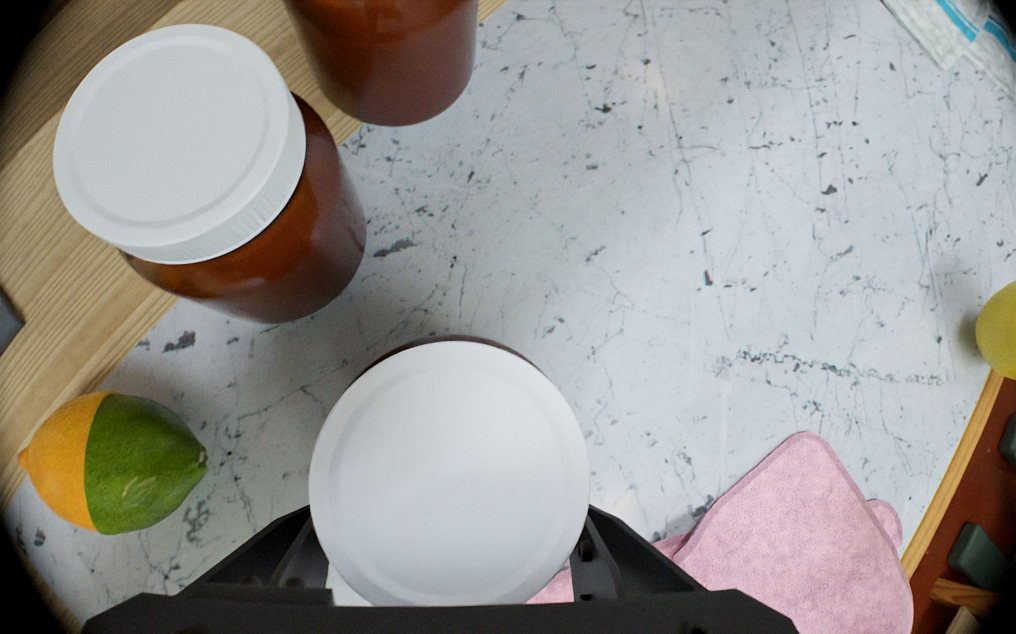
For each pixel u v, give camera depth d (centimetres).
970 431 27.4
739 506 24.1
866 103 30.6
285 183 14.0
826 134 29.5
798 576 23.4
